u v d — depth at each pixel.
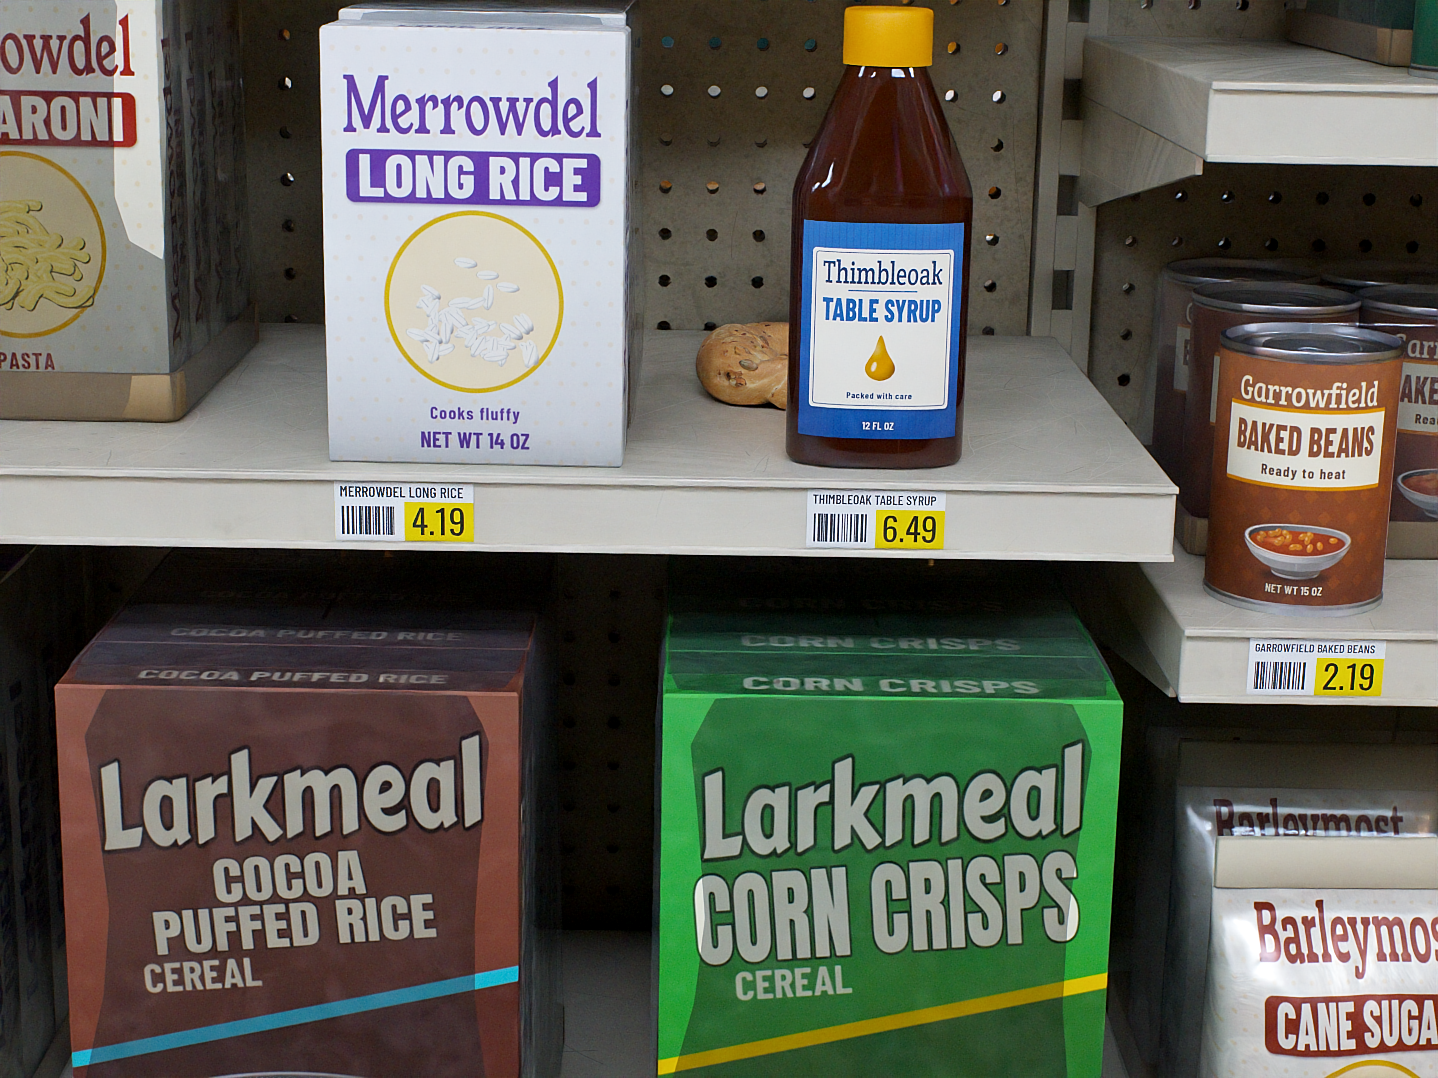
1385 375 1.012
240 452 1.019
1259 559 1.030
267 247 1.329
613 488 0.992
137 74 1.035
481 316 0.987
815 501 0.994
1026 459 1.035
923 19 0.976
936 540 0.999
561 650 1.389
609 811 1.414
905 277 0.989
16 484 0.989
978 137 1.319
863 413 1.003
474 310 0.987
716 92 1.383
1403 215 1.333
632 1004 1.320
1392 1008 1.033
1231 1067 1.039
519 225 0.978
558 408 0.997
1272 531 1.024
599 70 0.963
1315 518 1.018
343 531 0.995
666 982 1.011
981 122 1.317
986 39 1.306
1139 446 1.065
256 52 1.303
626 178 0.990
